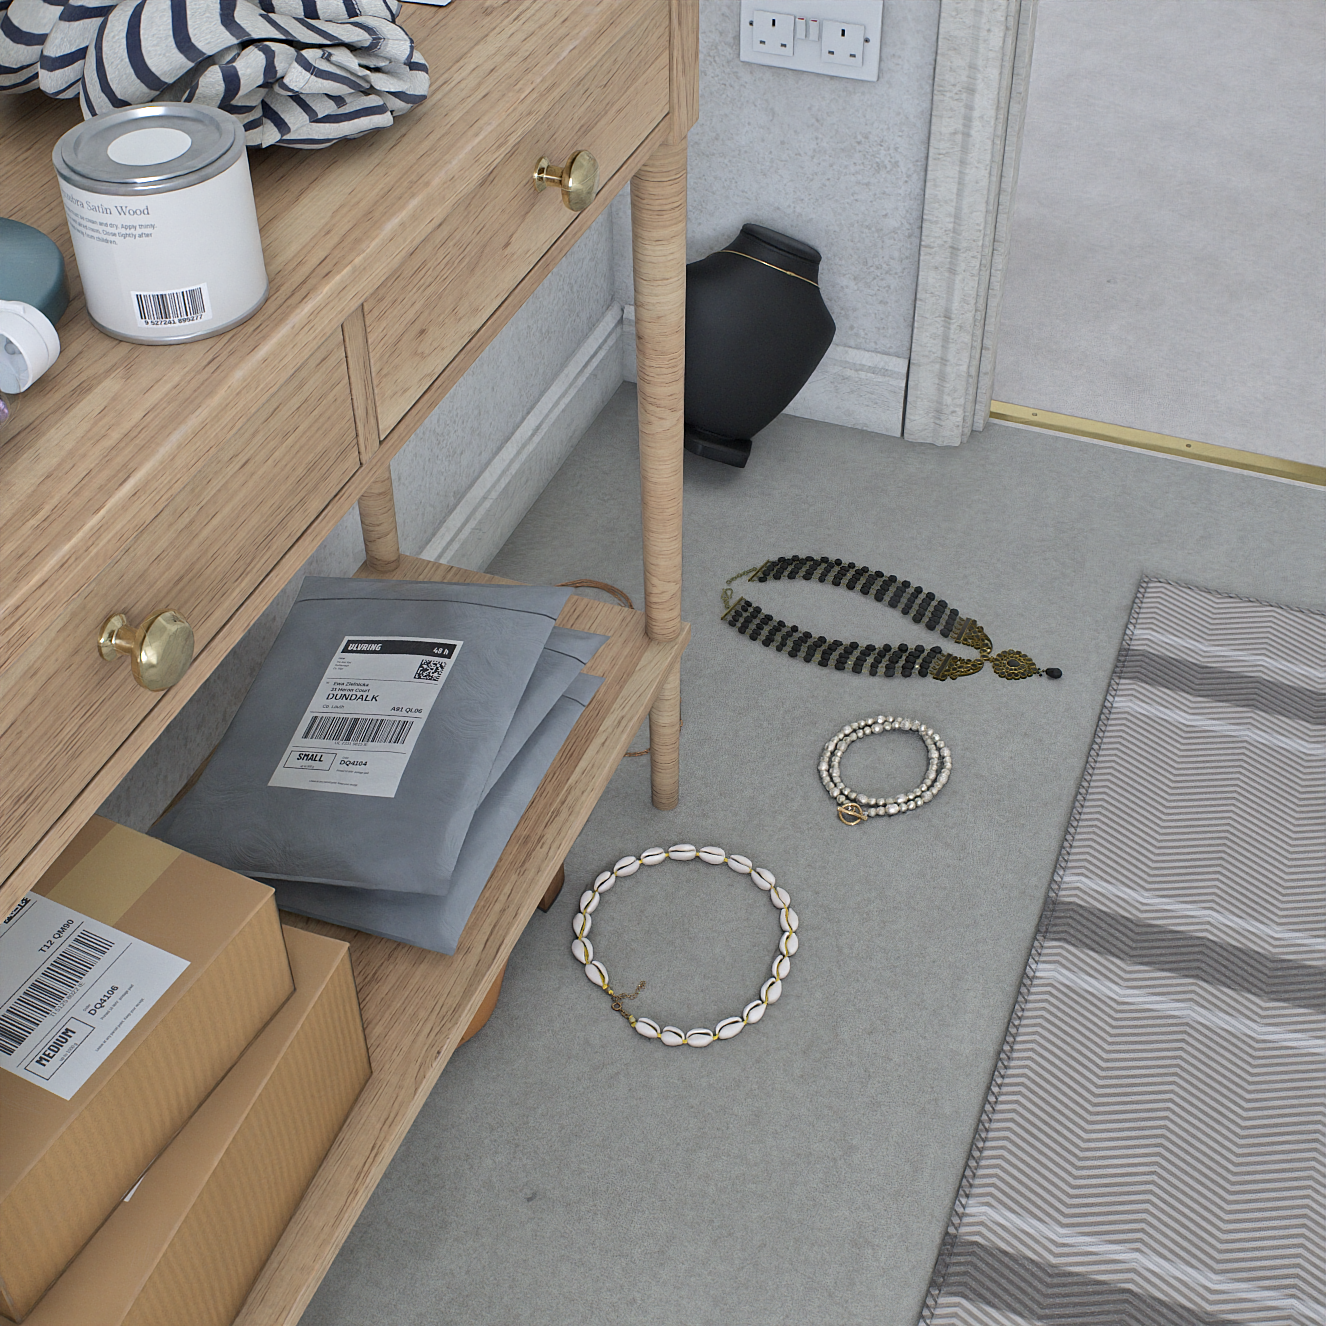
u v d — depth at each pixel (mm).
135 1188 1023
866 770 1730
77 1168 966
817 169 1972
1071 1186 1391
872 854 1652
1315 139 2682
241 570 852
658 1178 1408
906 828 1675
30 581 669
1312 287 2370
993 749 1749
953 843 1660
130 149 765
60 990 1012
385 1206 1391
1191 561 1955
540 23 1029
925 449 2109
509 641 1406
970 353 2043
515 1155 1424
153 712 809
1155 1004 1517
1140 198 2549
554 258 1112
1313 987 1528
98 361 776
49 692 732
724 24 1907
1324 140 2679
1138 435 2121
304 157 912
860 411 2125
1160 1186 1390
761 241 1967
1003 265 2002
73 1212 975
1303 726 1760
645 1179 1407
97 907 1056
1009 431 2135
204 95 831
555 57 996
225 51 851
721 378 2006
